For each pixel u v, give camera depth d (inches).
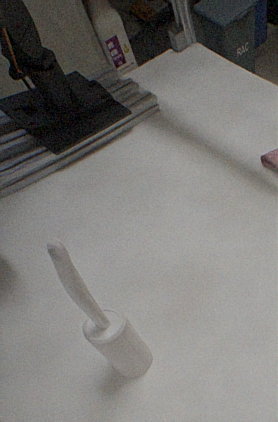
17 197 28.95
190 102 33.96
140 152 30.93
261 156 29.01
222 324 22.52
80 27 68.46
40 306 23.92
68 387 21.08
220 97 34.09
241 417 19.67
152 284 24.27
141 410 20.18
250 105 33.25
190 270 24.66
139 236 26.38
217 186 28.42
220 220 26.70
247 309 22.94
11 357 22.22
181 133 31.86
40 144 31.04
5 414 20.51
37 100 31.20
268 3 111.53
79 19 68.08
